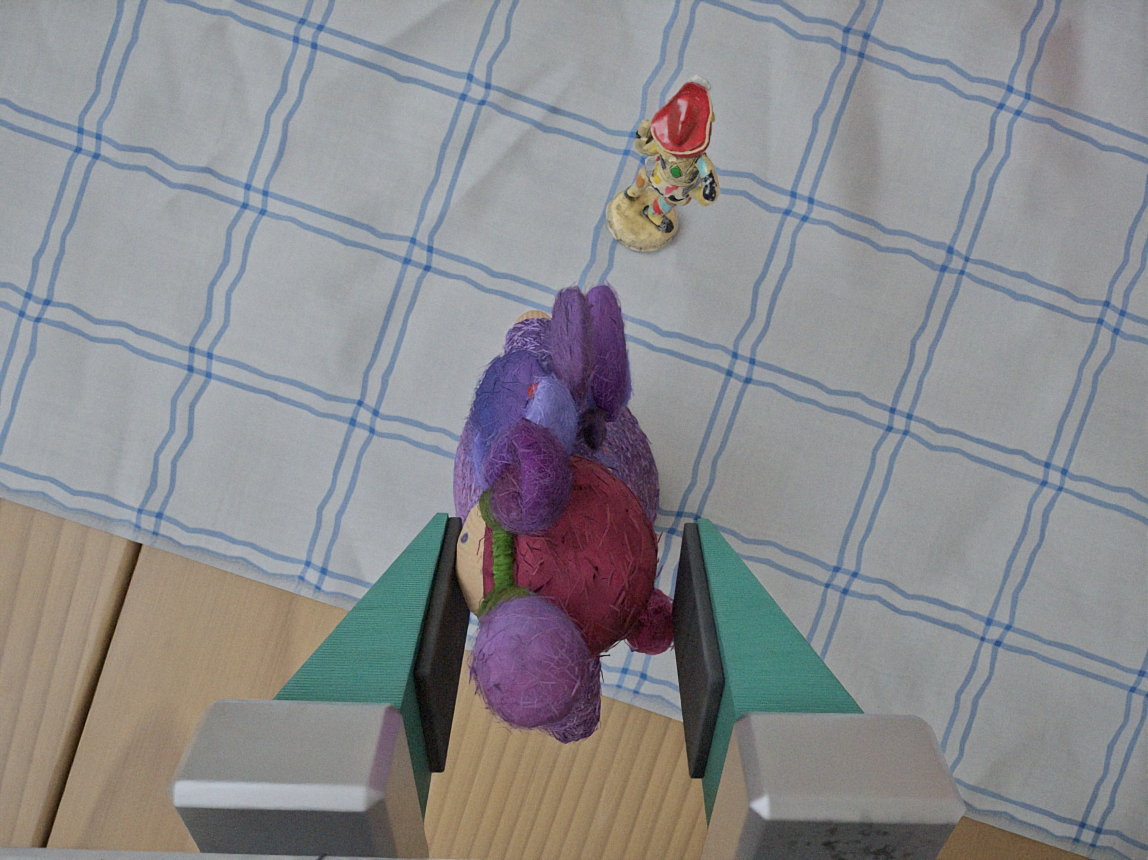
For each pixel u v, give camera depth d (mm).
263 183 201
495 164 201
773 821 71
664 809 210
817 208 202
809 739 77
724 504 206
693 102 142
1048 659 208
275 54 199
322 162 201
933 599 207
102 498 204
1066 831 211
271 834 74
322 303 202
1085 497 206
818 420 205
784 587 207
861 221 203
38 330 202
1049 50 201
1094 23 201
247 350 203
